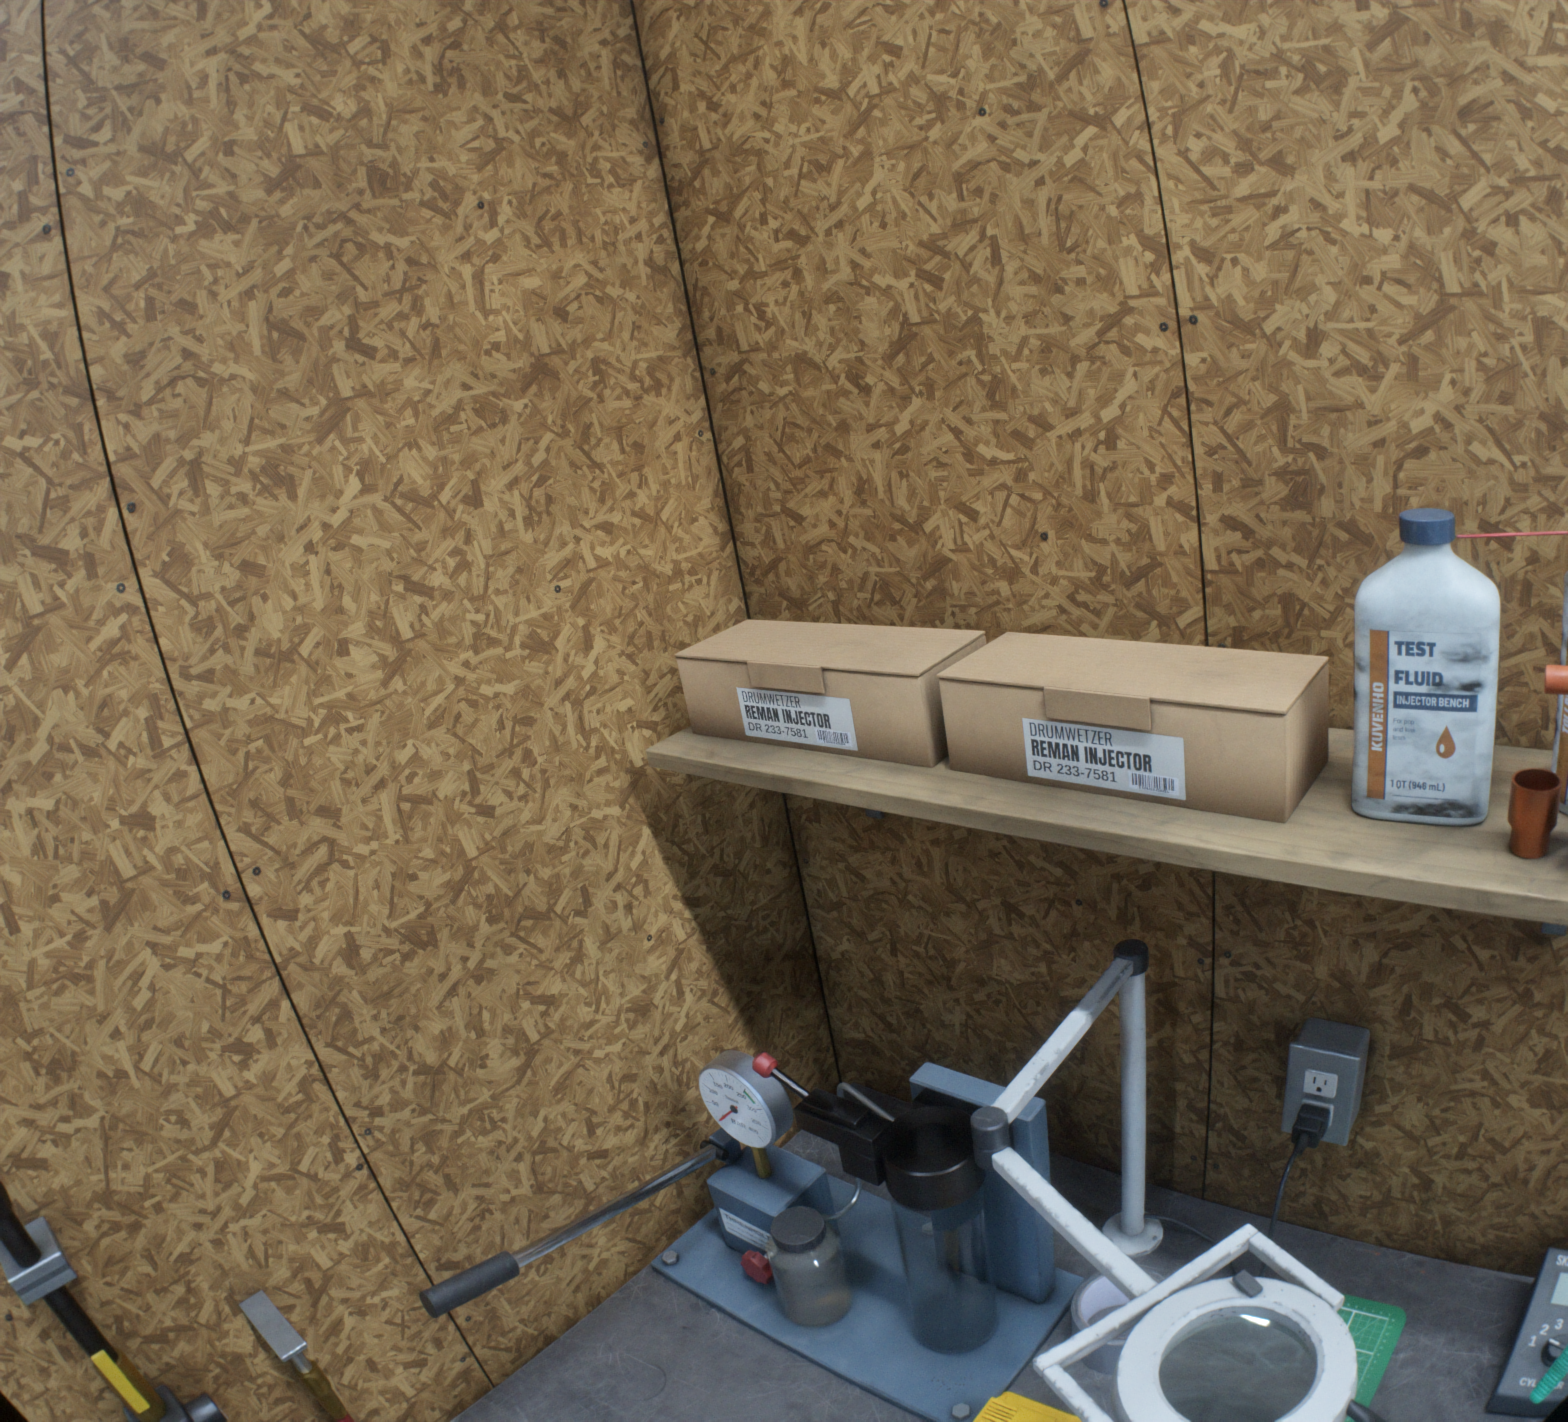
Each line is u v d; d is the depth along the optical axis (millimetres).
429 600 969
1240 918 992
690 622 1220
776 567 1232
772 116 1005
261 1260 860
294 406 847
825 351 1077
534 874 1086
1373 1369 832
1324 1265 988
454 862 1012
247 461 822
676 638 1206
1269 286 768
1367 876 650
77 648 727
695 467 1204
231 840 839
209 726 818
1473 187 629
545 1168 1119
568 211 1035
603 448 1104
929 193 932
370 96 851
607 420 1104
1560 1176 818
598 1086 1171
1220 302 800
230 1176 840
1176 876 1027
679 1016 1259
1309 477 806
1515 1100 838
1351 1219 1008
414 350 928
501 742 1043
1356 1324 895
